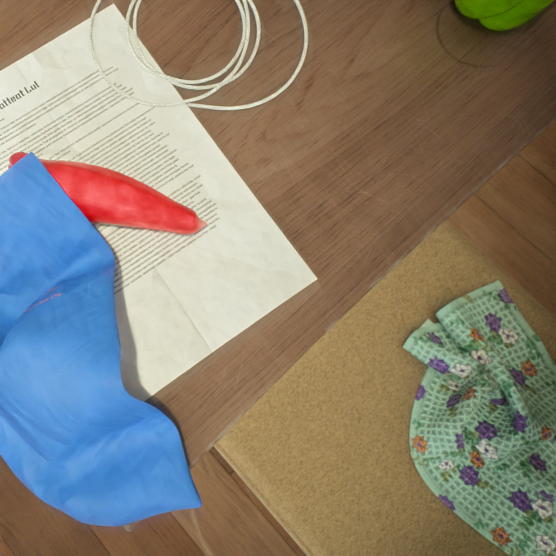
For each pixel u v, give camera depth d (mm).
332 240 516
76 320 428
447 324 776
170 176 525
